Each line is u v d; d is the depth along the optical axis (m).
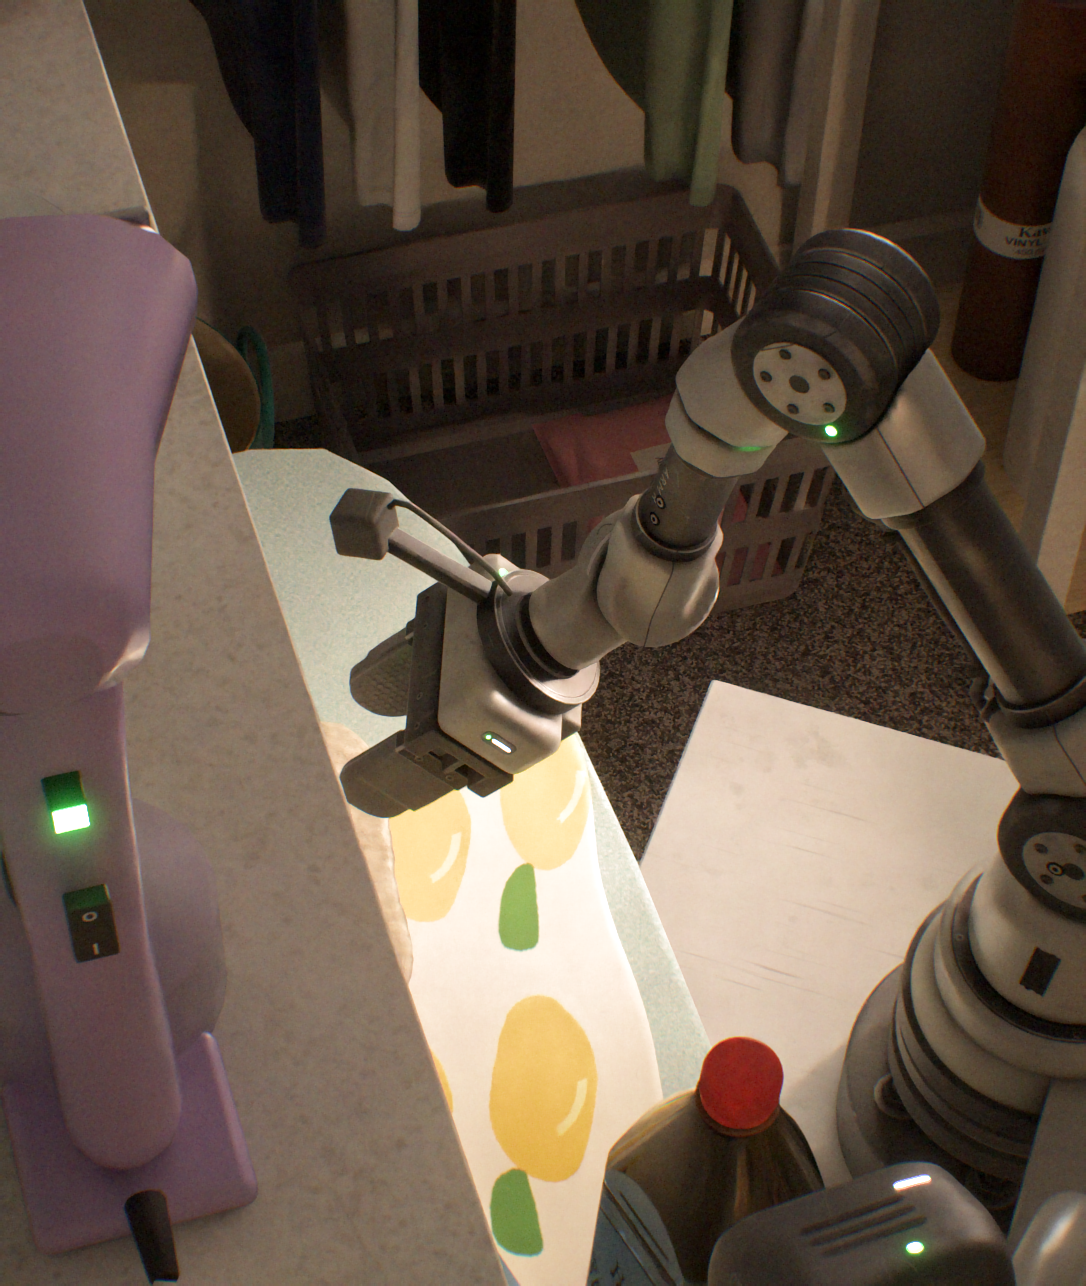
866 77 2.648
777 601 2.725
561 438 2.813
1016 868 1.216
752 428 1.128
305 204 2.000
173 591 1.023
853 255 1.088
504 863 1.457
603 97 2.676
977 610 1.142
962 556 1.128
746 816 1.549
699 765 1.571
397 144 1.986
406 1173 0.876
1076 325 2.226
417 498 2.794
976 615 1.143
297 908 0.937
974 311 2.632
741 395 1.118
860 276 1.079
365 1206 0.868
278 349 2.794
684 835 1.540
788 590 2.707
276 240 2.690
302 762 0.976
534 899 1.444
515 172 2.716
